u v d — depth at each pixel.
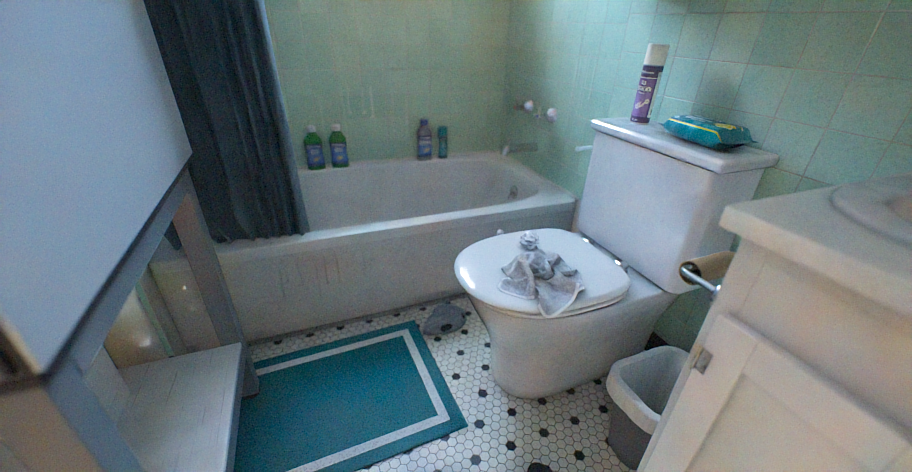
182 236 0.880
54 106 0.402
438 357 1.351
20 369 0.321
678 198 0.960
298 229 1.282
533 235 1.115
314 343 1.388
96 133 0.475
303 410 1.143
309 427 1.096
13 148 0.336
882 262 0.387
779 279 0.500
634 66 1.257
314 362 1.304
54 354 0.343
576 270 1.020
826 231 0.446
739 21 0.948
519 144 1.818
